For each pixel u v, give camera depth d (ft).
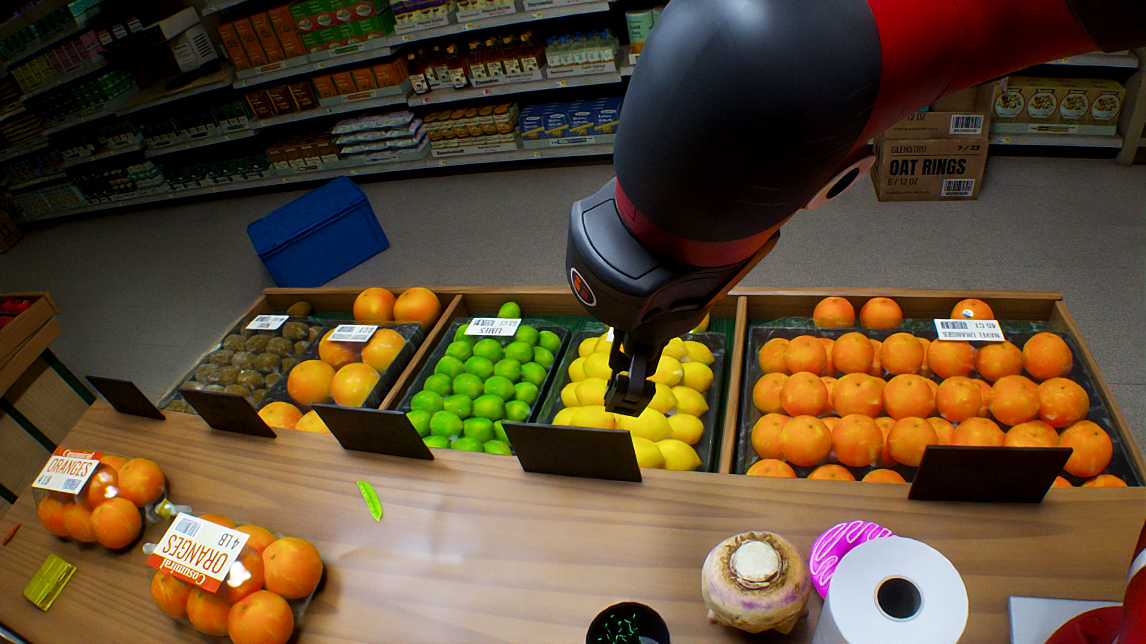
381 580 2.252
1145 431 4.971
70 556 2.575
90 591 2.399
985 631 1.667
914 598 1.161
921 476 1.960
